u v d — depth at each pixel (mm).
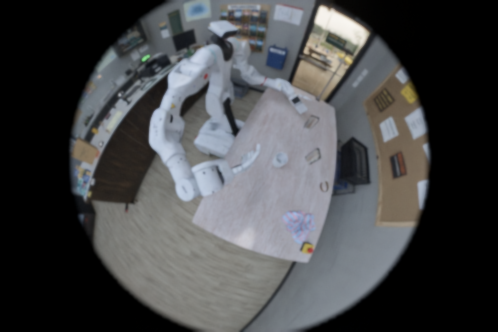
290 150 801
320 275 589
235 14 722
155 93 987
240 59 605
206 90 2044
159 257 946
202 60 332
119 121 663
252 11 650
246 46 489
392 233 245
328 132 905
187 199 311
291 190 699
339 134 1429
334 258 603
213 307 700
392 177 413
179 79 313
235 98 2014
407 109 268
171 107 337
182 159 342
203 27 976
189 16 725
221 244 1165
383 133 576
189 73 336
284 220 627
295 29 767
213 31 271
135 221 1079
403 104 302
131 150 969
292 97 799
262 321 486
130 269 666
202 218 601
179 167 322
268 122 876
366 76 784
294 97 792
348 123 1236
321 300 343
